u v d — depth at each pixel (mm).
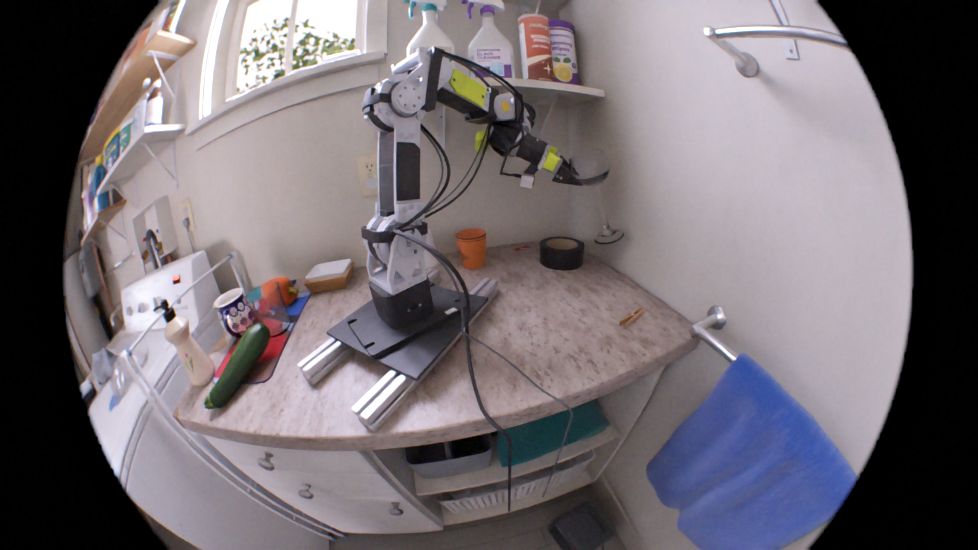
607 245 643
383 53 461
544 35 428
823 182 110
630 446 581
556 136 699
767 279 232
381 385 290
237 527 181
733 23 130
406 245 343
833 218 105
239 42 358
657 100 365
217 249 545
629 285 532
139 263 382
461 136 642
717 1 126
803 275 167
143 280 298
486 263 683
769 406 162
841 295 98
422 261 373
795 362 170
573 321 438
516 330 429
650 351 346
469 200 721
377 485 359
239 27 313
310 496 306
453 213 725
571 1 449
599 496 711
